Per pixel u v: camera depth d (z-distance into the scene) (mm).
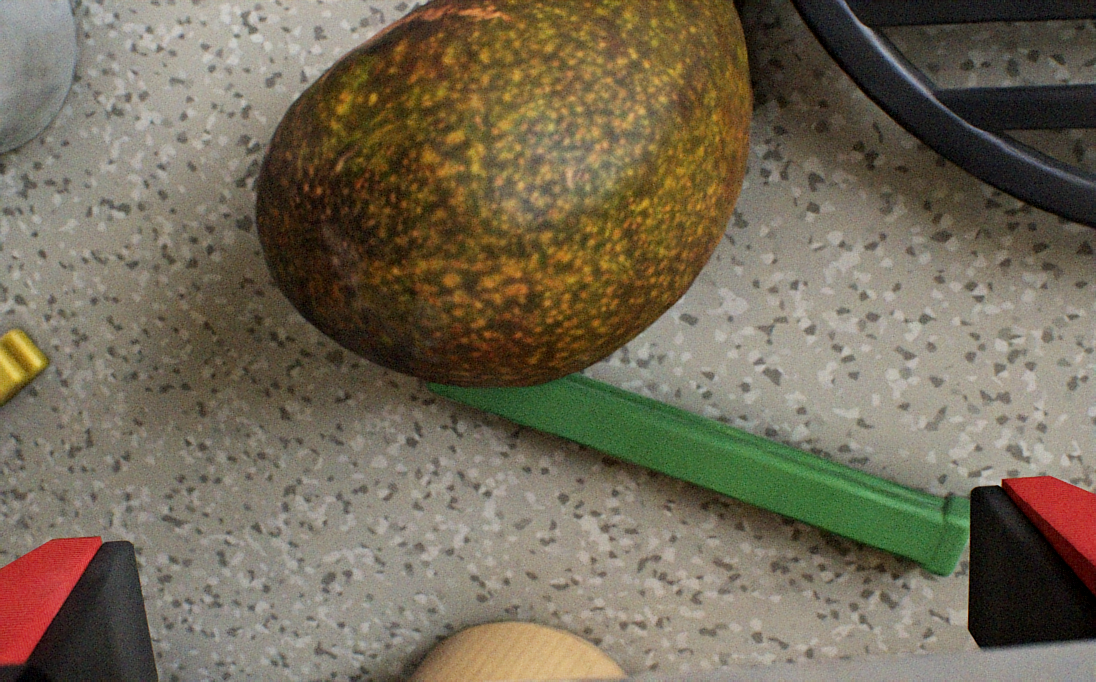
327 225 248
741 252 310
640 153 244
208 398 364
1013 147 269
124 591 94
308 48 326
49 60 333
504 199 237
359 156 243
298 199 251
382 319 248
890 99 273
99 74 345
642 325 263
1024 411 302
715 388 321
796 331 312
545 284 243
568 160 239
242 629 384
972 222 293
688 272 263
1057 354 296
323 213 248
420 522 356
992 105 268
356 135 244
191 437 369
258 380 358
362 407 351
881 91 273
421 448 349
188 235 351
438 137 238
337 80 253
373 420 351
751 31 295
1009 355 299
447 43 246
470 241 238
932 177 293
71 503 389
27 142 357
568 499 341
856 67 273
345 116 246
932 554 305
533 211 238
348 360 348
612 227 244
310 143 250
